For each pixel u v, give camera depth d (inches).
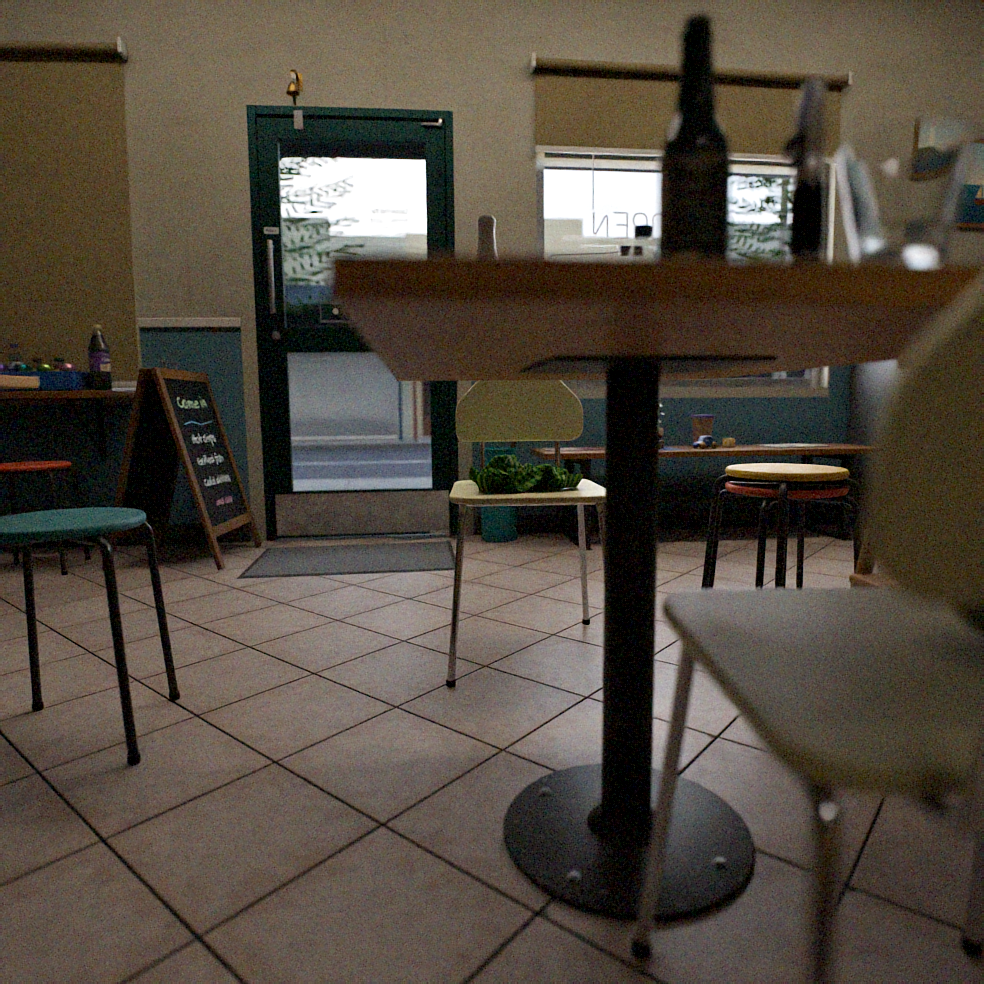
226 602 90.81
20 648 73.25
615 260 15.14
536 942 32.19
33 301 122.90
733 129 133.39
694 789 44.52
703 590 29.17
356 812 42.97
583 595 79.10
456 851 39.06
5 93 118.41
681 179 21.40
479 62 127.32
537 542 129.51
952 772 14.48
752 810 42.63
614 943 32.06
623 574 37.49
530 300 15.16
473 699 59.78
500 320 18.49
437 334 21.80
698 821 40.90
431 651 71.79
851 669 20.18
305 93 124.57
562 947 31.86
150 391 109.39
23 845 39.50
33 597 56.28
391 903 34.89
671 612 26.24
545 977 30.13
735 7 131.31
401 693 61.19
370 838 40.32
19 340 123.43
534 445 137.33
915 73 136.89
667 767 28.76
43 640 75.86
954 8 136.16
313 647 73.28
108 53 119.53
